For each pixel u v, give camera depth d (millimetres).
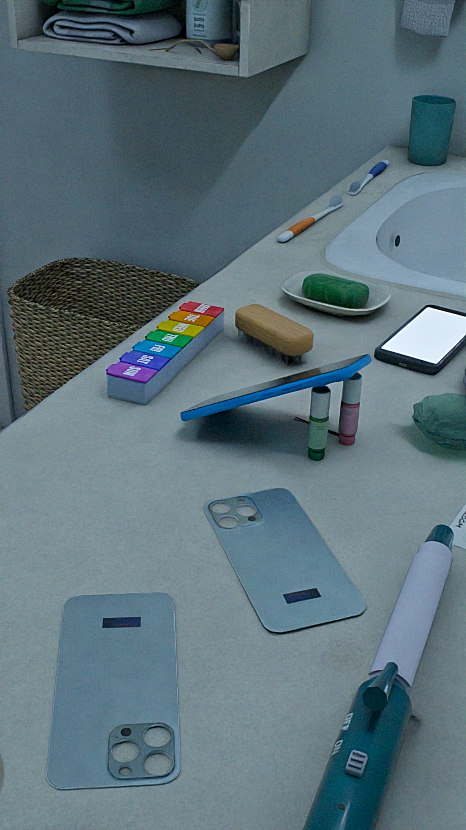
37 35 1677
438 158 1569
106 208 2018
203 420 856
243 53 1463
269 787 522
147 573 674
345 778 478
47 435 829
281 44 1561
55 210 2081
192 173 1887
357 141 1706
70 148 1988
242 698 576
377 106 1661
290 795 518
